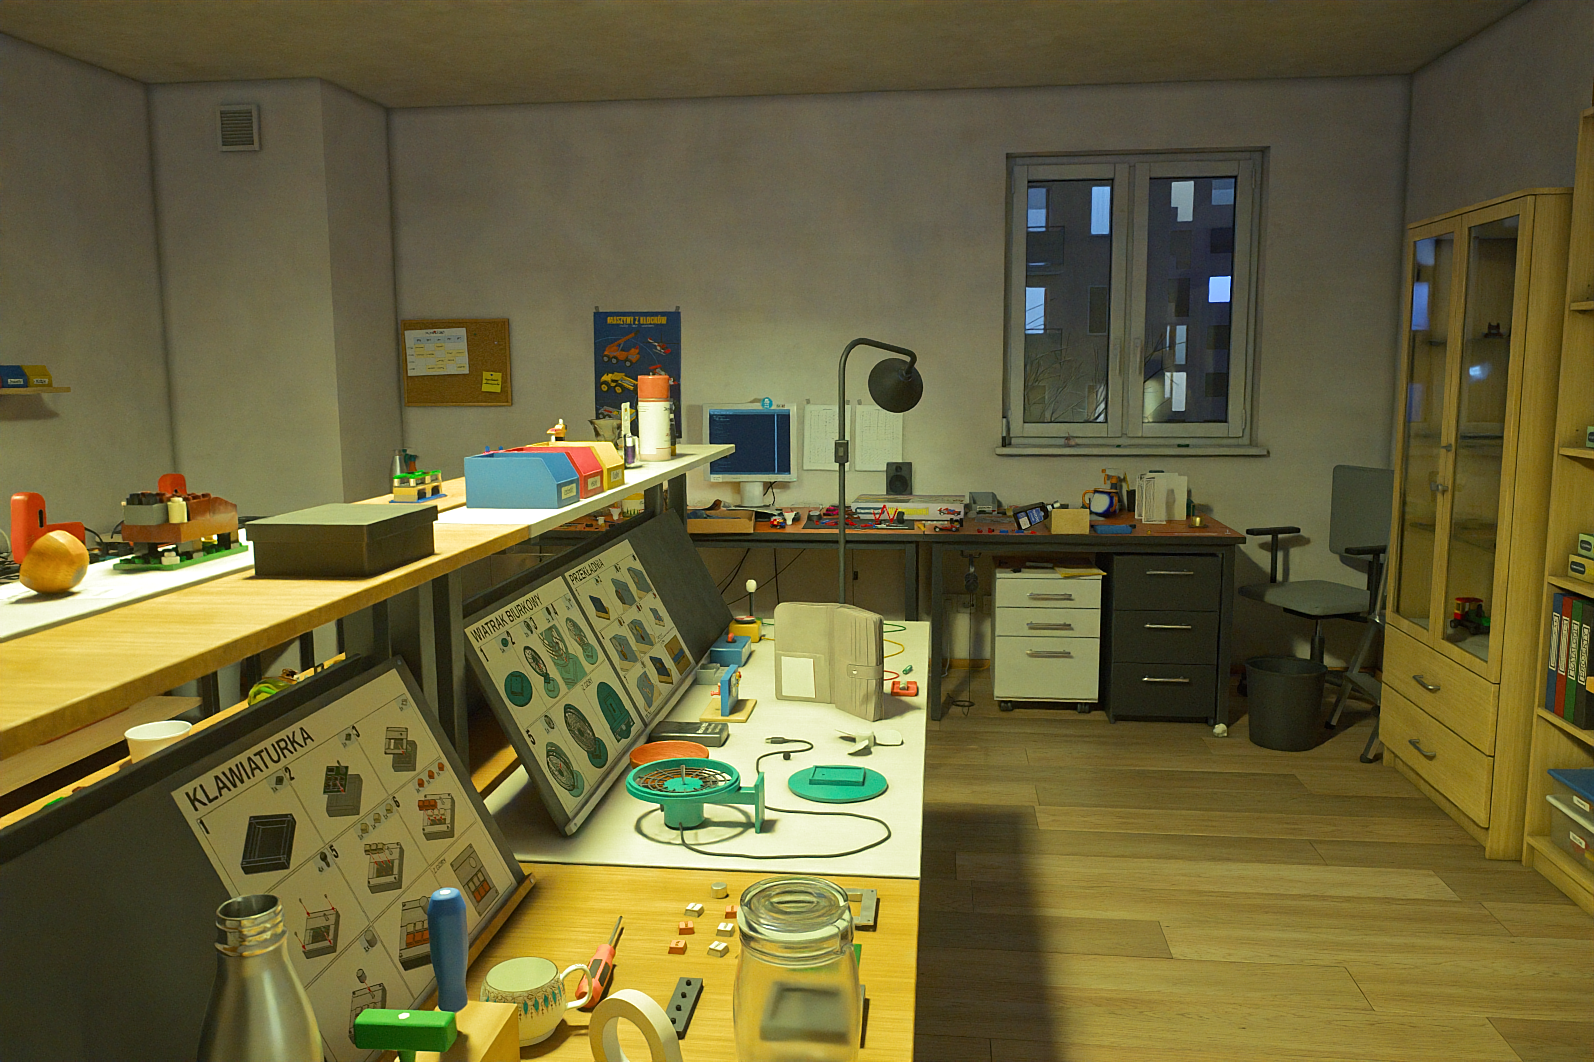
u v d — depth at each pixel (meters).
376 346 5.348
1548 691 3.167
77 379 4.546
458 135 5.404
